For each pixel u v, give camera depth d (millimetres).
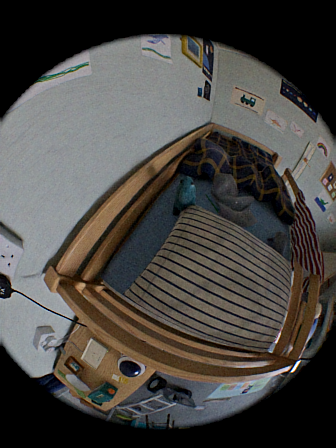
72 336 321
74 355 258
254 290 230
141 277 312
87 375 197
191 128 680
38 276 191
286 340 145
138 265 419
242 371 101
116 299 415
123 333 193
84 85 70
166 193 589
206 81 372
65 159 171
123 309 386
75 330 331
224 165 562
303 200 355
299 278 285
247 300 219
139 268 414
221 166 549
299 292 244
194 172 584
